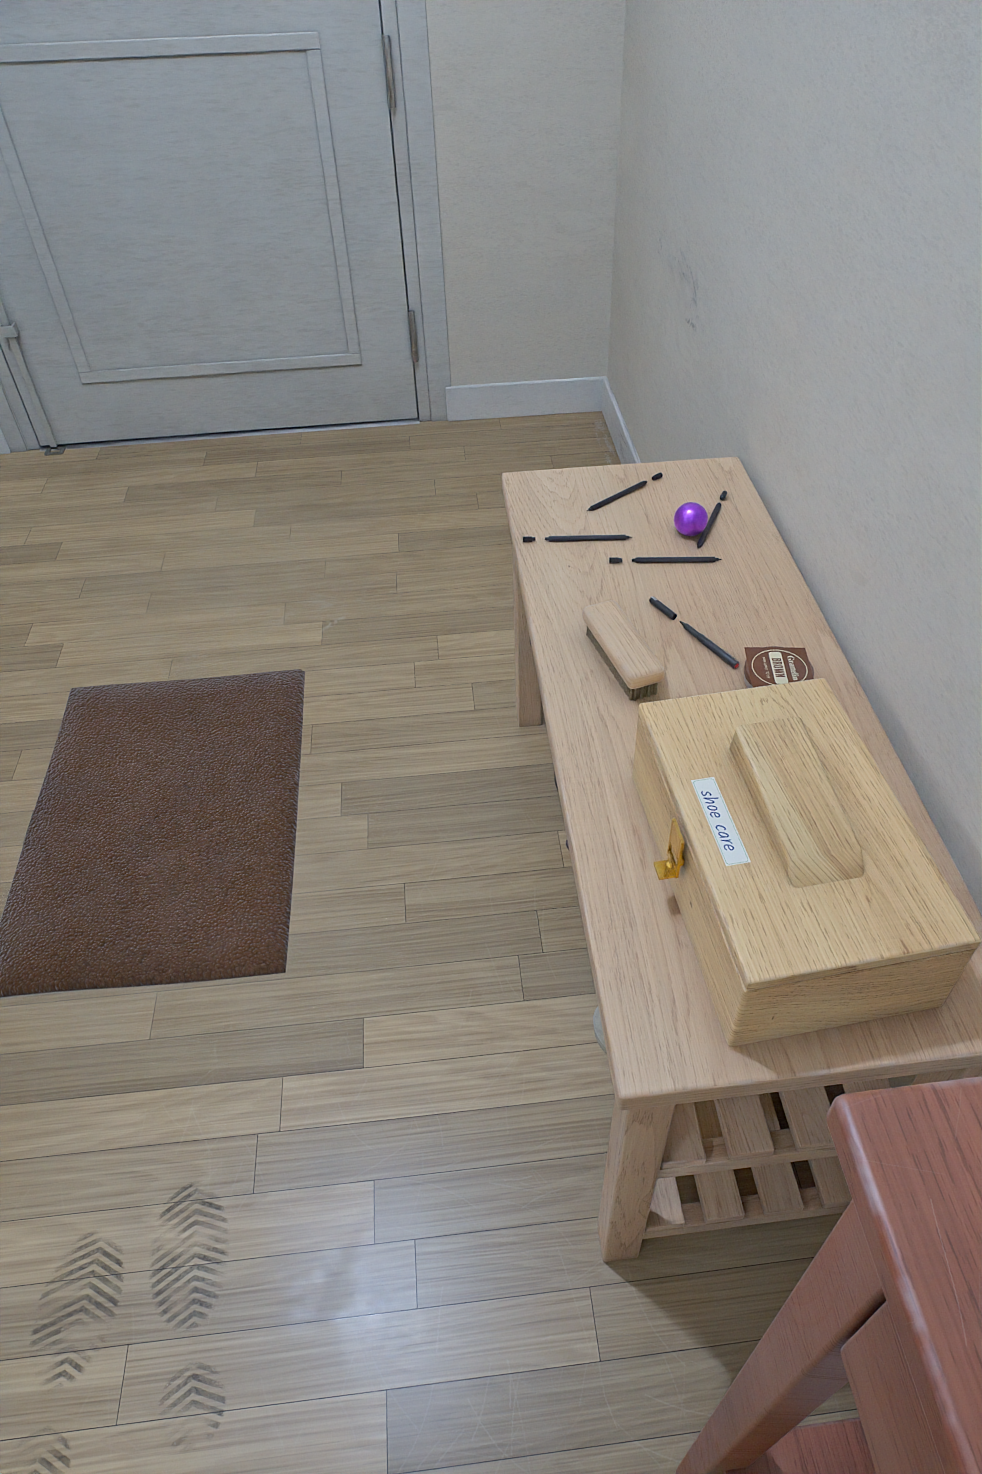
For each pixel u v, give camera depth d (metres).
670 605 1.128
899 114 0.867
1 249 2.018
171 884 1.403
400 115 1.927
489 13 1.824
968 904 0.828
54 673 1.753
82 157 1.917
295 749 1.592
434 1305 1.020
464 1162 1.127
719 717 0.857
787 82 1.110
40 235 2.002
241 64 1.838
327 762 1.586
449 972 1.307
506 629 1.821
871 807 0.781
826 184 1.032
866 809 0.779
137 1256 1.058
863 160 0.943
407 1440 0.937
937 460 0.859
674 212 1.634
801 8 1.053
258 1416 0.952
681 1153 0.882
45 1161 1.133
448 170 2.008
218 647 1.797
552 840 1.464
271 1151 1.138
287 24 1.802
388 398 2.350
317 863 1.440
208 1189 1.108
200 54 1.819
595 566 1.184
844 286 1.012
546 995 1.280
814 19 1.023
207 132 1.911
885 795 0.790
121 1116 1.170
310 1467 0.923
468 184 2.031
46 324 2.135
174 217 2.012
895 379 0.922
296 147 1.947
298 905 1.387
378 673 1.738
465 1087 1.192
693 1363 0.979
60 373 2.215
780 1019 0.720
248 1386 0.970
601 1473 0.916
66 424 2.303
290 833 1.467
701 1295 1.023
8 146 1.884
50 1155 1.137
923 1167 0.348
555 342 2.297
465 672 1.737
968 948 0.695
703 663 1.055
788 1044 0.741
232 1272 1.045
